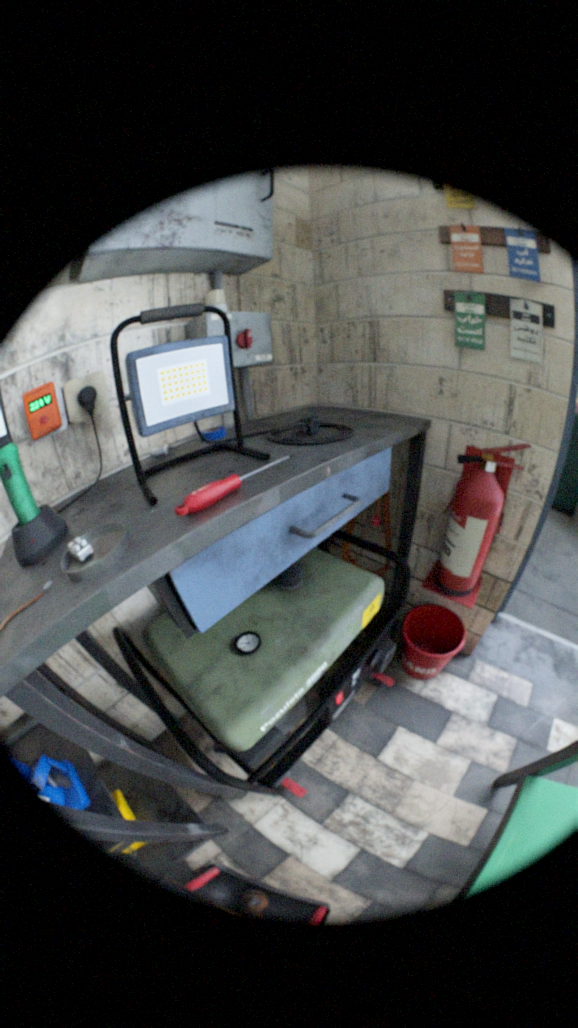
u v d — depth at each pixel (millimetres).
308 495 370
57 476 340
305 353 724
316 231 466
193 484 332
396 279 479
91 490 374
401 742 740
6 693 98
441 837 434
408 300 503
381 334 608
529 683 825
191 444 524
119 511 287
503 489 628
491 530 607
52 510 234
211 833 390
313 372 785
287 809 562
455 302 417
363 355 677
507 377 477
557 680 795
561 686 767
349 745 748
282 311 587
